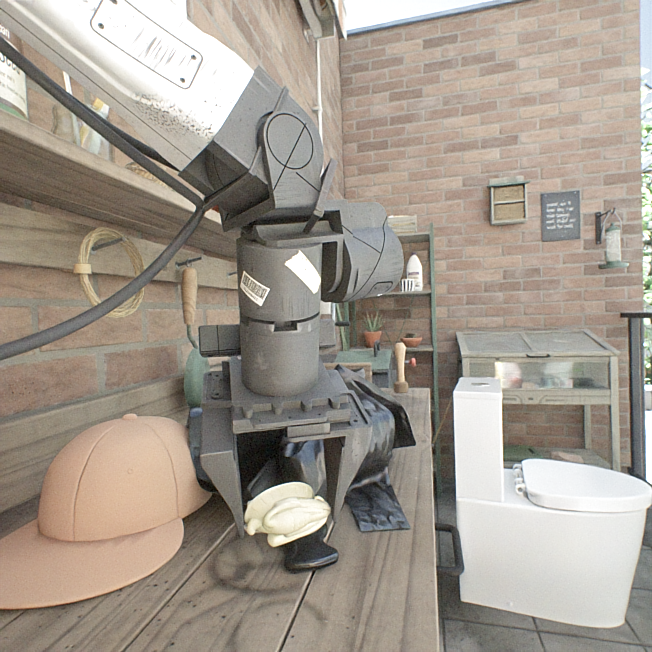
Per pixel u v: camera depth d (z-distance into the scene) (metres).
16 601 0.317
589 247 2.527
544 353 2.184
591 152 2.511
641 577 1.704
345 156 2.855
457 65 2.669
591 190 2.515
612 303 2.508
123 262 0.691
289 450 0.460
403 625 0.289
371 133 2.811
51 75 0.614
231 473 0.279
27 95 0.579
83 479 0.396
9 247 0.504
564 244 2.559
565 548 1.415
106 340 0.702
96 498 0.391
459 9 2.628
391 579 0.339
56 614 0.313
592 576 1.414
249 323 0.279
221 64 0.231
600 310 2.525
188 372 0.801
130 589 0.338
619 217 2.486
